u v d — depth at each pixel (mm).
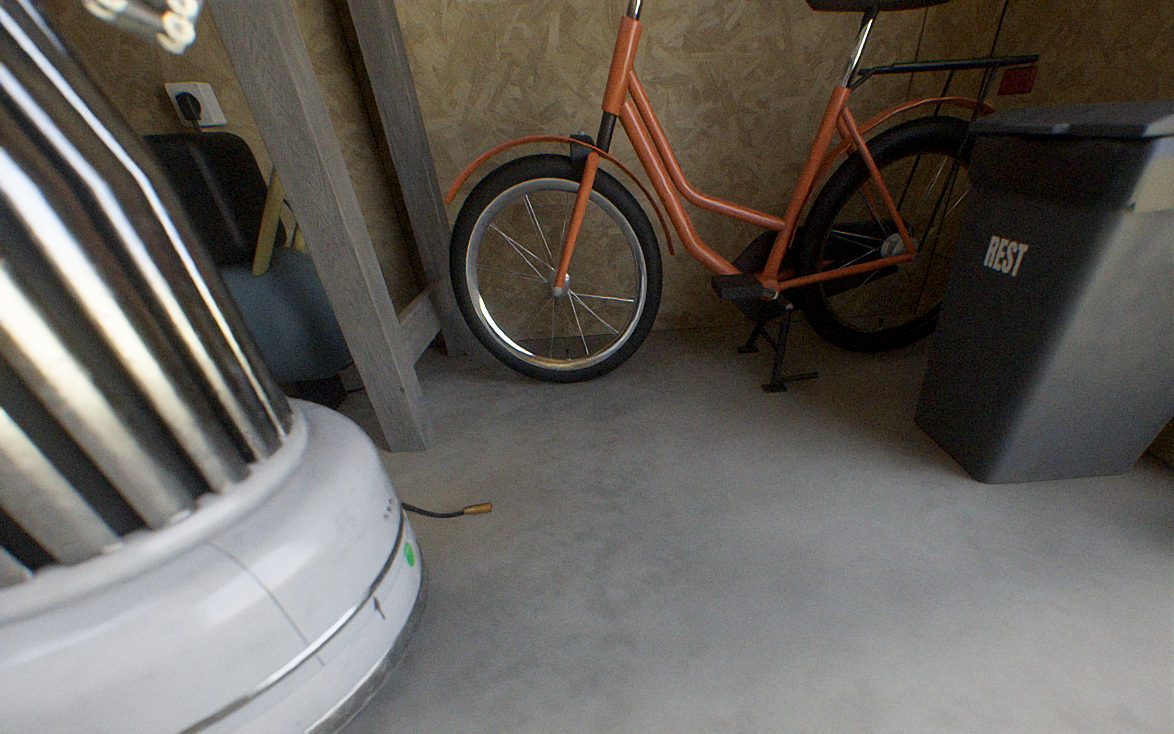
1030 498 770
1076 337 639
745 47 1082
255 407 436
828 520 752
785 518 761
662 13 1041
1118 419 730
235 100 1081
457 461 936
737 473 861
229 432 432
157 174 368
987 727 495
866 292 1421
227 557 387
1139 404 715
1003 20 1076
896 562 677
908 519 745
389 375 876
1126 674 532
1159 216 551
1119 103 614
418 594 596
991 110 904
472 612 643
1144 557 663
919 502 776
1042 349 657
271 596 400
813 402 1053
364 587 491
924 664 553
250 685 408
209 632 370
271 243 877
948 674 542
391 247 1274
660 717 519
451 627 626
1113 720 494
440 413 1096
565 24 1041
